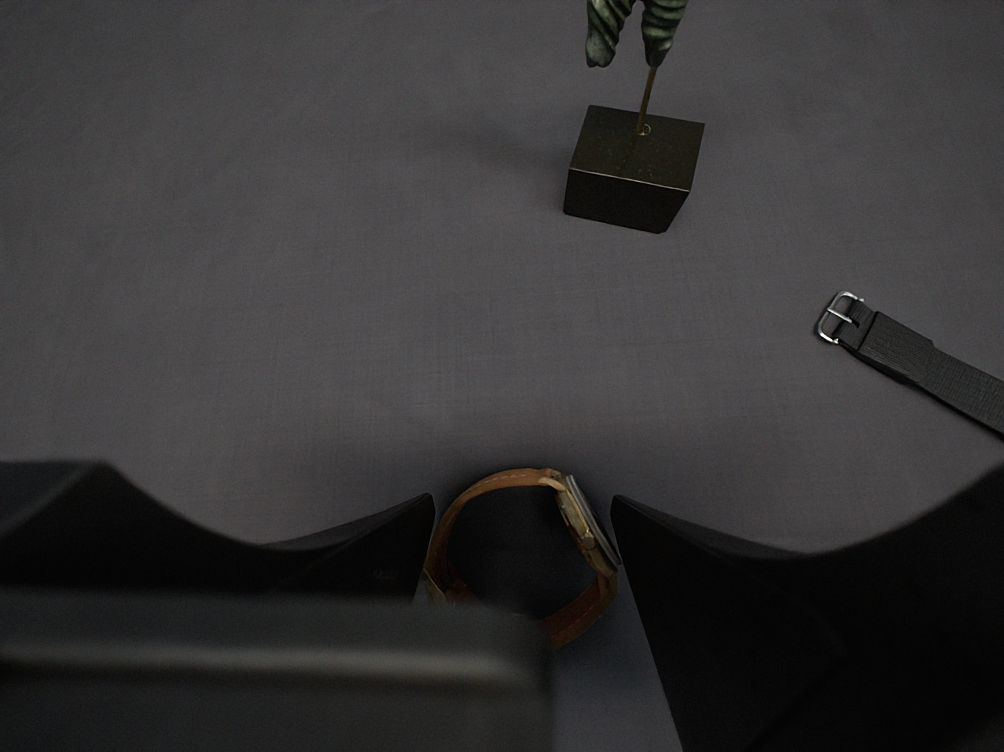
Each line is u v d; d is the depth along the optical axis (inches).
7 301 7.58
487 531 5.68
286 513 5.99
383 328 6.73
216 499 6.14
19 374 7.09
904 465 5.46
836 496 5.42
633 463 5.77
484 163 7.54
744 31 7.92
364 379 6.50
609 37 4.40
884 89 7.24
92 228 7.92
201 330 7.03
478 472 5.92
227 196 7.85
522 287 6.73
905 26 7.61
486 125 7.80
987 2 7.61
